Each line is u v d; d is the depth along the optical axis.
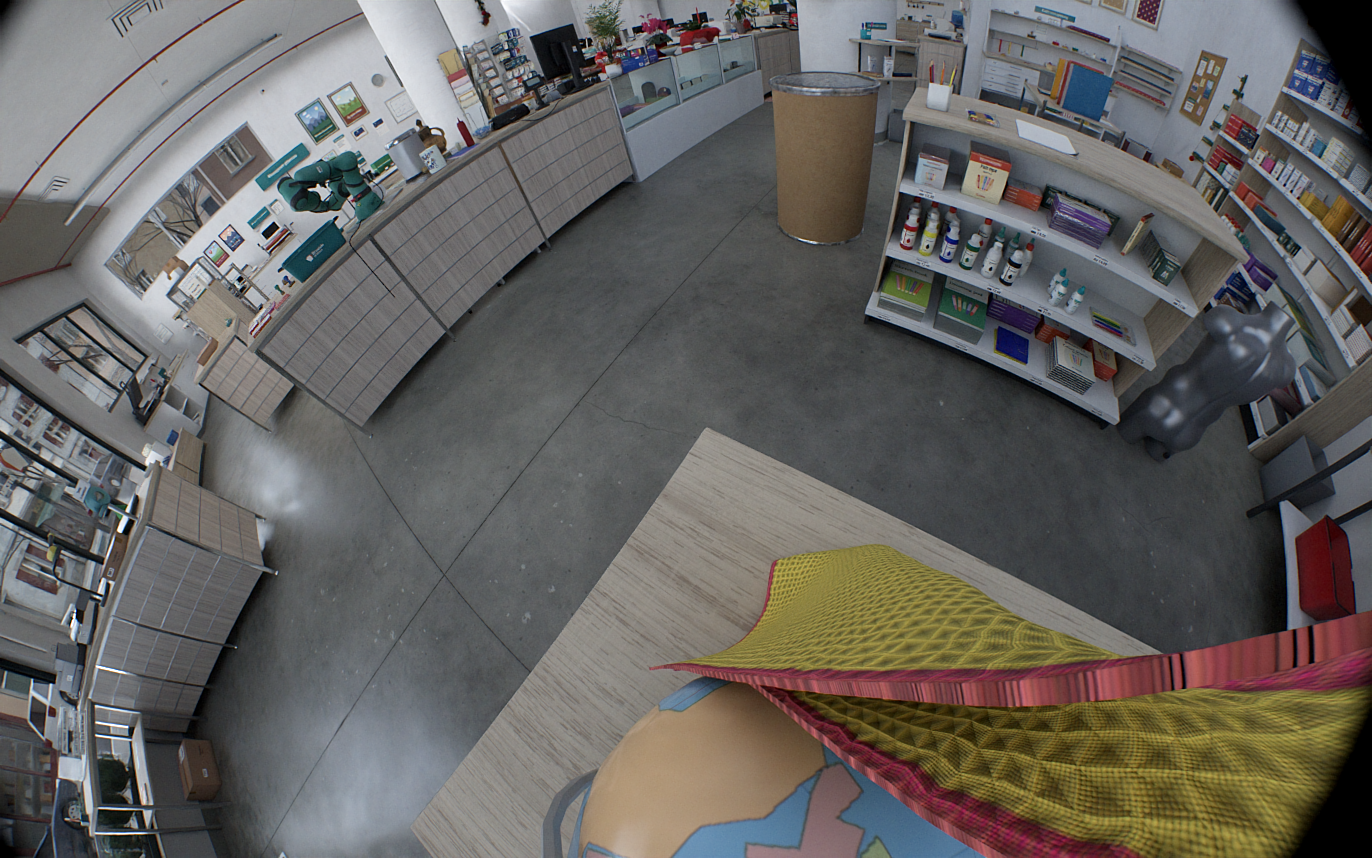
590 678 0.288
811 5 1.814
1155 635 0.541
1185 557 0.589
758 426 1.440
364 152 6.025
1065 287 0.851
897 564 0.126
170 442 2.566
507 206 2.135
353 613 1.393
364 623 1.354
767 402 1.486
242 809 0.789
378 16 2.236
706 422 1.505
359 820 0.832
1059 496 0.948
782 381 1.521
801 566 0.280
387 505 1.689
